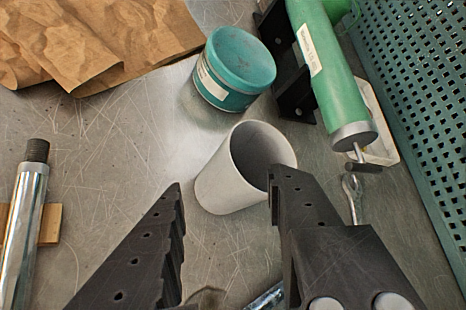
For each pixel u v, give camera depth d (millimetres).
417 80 545
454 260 462
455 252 462
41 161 206
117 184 250
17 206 183
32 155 203
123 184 253
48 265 199
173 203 89
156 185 269
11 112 232
